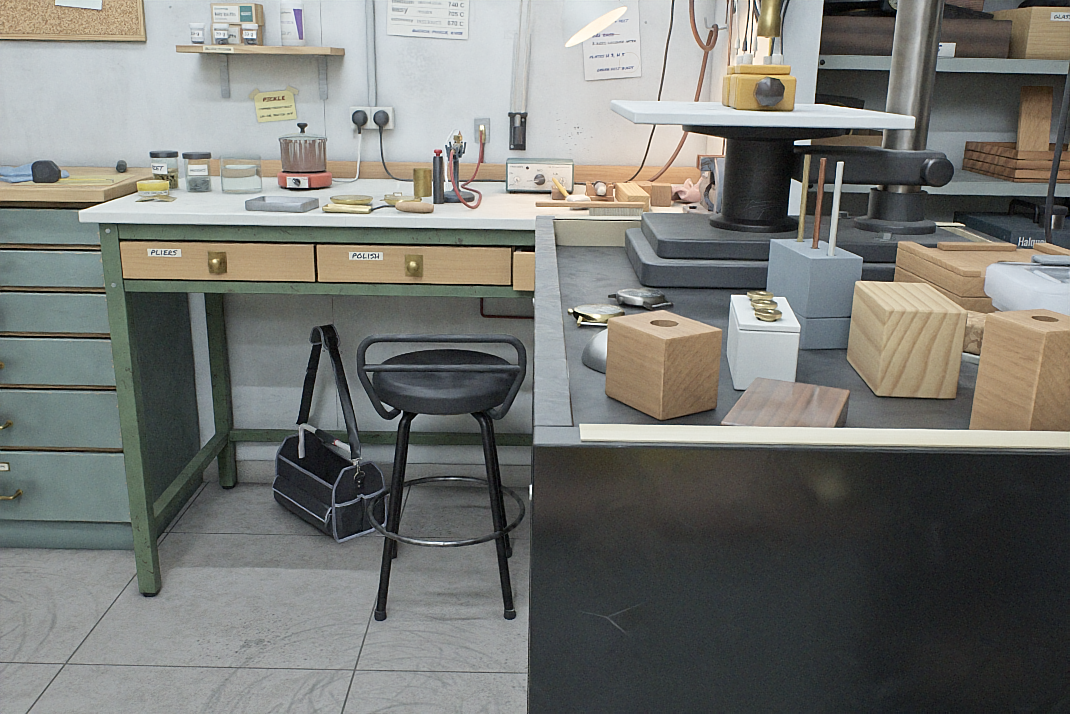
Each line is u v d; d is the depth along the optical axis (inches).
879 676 17.28
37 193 86.16
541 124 103.19
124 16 99.81
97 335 91.57
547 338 22.27
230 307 108.99
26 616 86.26
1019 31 89.52
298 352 110.45
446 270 80.70
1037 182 91.43
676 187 88.31
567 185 93.17
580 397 21.64
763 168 33.78
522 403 112.06
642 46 100.91
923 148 34.15
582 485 16.26
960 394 22.28
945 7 88.89
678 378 20.17
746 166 33.94
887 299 22.25
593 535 16.52
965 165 101.88
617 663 17.22
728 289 32.52
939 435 16.59
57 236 88.20
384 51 101.16
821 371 23.81
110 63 101.59
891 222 34.48
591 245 39.96
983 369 18.32
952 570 16.68
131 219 78.97
